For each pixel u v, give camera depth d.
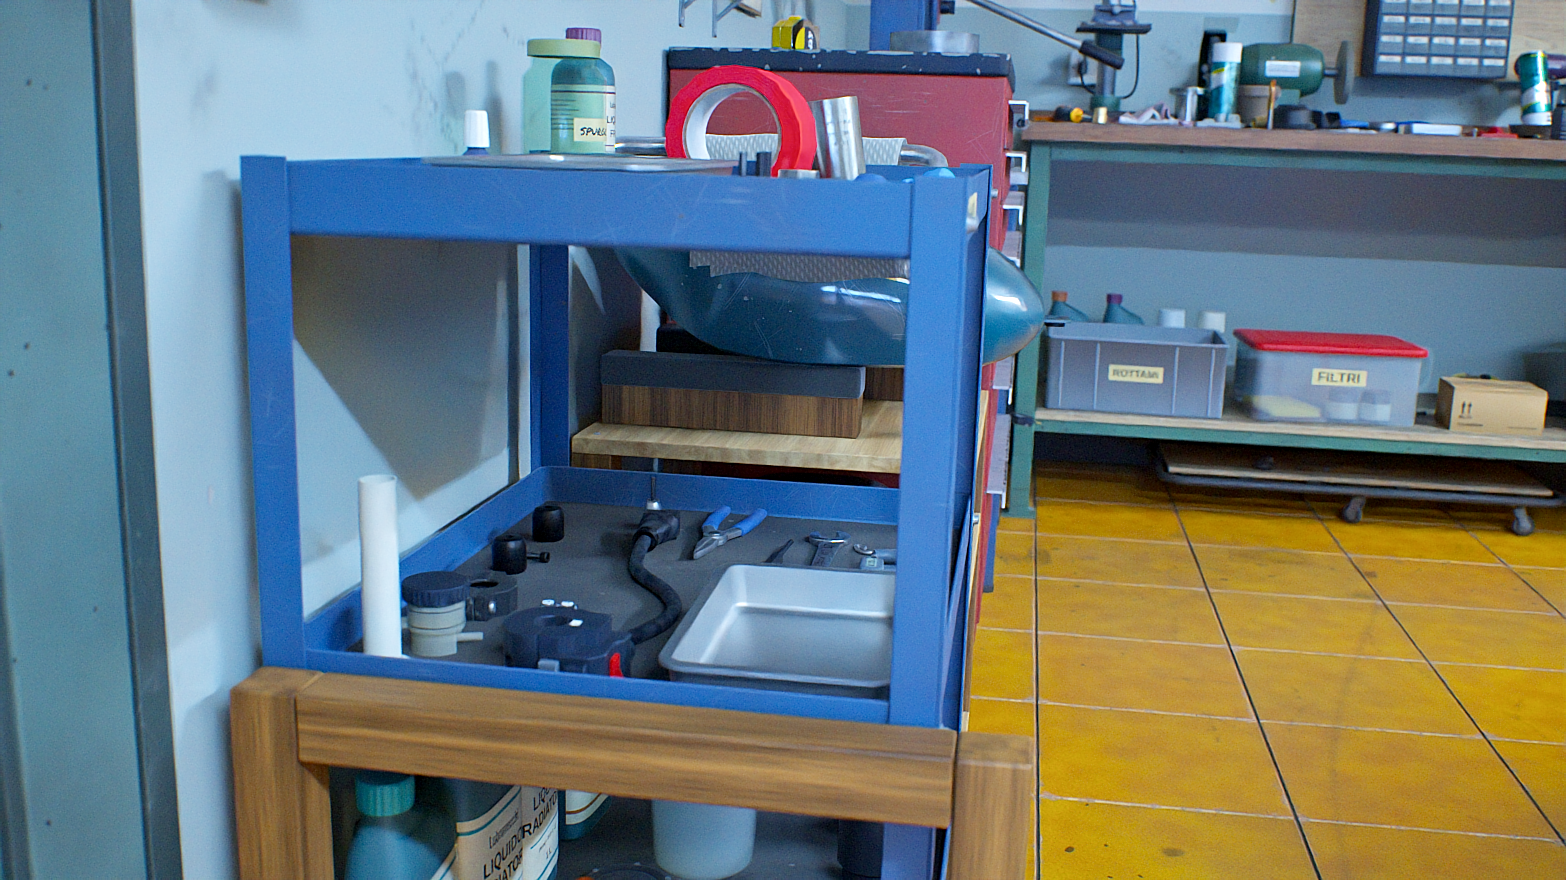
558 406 1.480
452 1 1.251
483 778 0.886
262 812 0.917
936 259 0.831
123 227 0.811
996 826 0.839
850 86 1.939
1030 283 1.672
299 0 0.989
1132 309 3.882
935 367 0.843
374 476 0.976
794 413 1.626
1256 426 3.252
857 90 1.939
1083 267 3.881
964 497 1.425
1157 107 3.221
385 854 1.000
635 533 1.301
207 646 0.924
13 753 0.750
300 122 1.002
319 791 0.939
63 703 0.786
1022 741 0.862
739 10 2.461
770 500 1.459
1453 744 2.124
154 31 0.826
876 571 1.143
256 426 0.919
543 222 0.866
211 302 0.905
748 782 0.858
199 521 0.907
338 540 1.101
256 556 0.980
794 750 0.850
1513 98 3.627
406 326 1.201
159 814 0.881
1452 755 2.085
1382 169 3.108
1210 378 3.271
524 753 0.878
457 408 1.323
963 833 0.843
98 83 0.784
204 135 0.885
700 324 1.601
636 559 1.252
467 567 1.255
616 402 1.656
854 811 0.851
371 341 1.137
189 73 0.864
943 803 0.841
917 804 0.844
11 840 0.753
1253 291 3.822
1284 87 3.404
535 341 1.453
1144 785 1.965
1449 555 3.144
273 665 0.951
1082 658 2.449
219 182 0.905
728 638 1.087
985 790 0.836
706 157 1.207
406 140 1.177
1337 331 3.807
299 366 1.024
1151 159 3.182
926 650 0.877
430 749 0.888
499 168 0.897
